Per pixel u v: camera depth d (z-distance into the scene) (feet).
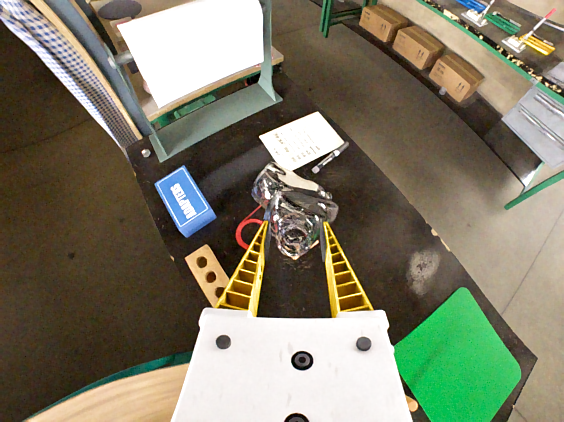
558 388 3.853
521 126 4.277
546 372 3.938
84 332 3.565
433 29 6.644
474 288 1.967
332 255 0.565
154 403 1.416
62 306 3.695
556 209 5.698
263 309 1.784
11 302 3.663
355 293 0.494
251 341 0.294
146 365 2.474
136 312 3.843
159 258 4.321
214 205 2.096
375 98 6.608
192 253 1.811
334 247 0.602
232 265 1.901
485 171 5.951
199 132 2.387
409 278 1.974
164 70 1.562
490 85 6.172
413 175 5.624
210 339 0.290
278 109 2.616
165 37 1.402
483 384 1.604
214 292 1.728
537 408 3.687
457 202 5.435
